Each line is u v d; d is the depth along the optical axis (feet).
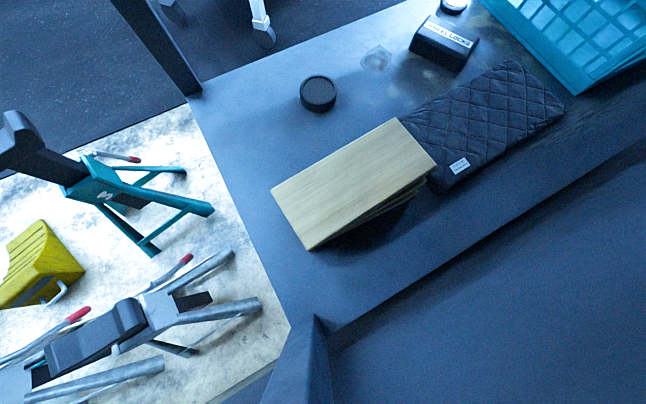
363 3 2.649
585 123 1.436
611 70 1.305
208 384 1.558
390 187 0.898
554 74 1.539
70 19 2.526
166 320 1.057
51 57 2.366
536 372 0.493
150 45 1.130
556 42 1.463
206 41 2.452
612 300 0.561
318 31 2.512
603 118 1.449
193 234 1.857
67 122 2.139
